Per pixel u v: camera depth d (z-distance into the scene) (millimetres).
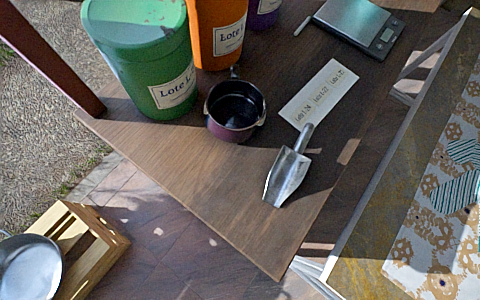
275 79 507
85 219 1004
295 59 531
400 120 1561
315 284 982
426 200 623
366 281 542
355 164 1422
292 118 473
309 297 1146
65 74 338
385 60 550
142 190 1276
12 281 866
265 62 522
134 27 284
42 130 1359
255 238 386
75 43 1602
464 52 835
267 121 468
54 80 329
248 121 458
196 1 351
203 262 1169
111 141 430
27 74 1487
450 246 583
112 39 275
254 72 510
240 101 473
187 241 1199
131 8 295
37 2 1711
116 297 1090
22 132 1347
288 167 434
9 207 1198
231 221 393
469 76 795
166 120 453
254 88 429
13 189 1231
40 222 948
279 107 482
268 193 413
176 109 427
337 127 474
